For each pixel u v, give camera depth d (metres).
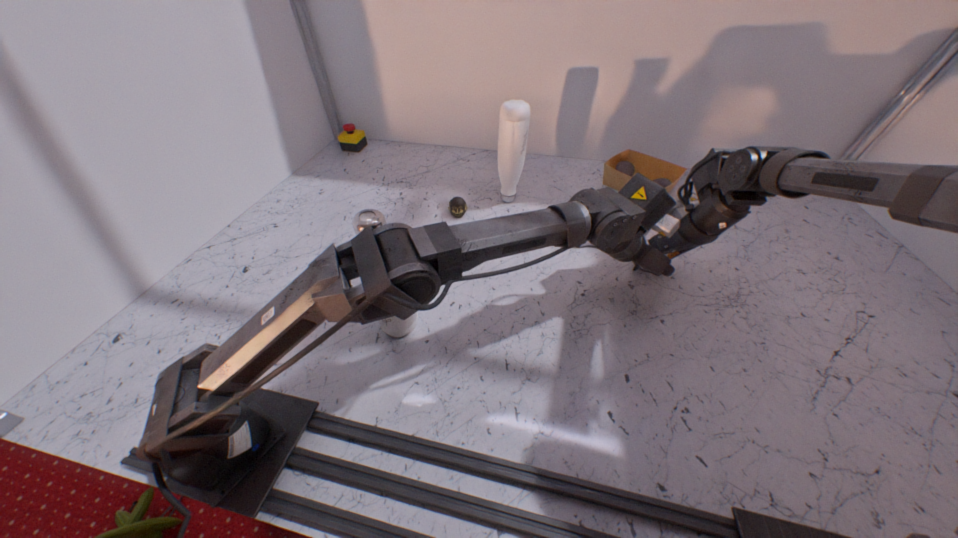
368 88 1.047
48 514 1.015
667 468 0.427
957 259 0.641
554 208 0.406
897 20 0.690
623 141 0.985
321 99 1.079
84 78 0.530
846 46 0.734
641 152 0.996
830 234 0.765
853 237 0.757
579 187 0.926
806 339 0.564
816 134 0.863
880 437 0.453
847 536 0.359
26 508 1.027
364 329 0.588
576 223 0.387
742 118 0.874
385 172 1.000
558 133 1.011
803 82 0.794
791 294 0.636
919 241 0.706
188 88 0.681
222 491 0.390
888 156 0.795
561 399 0.493
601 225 0.397
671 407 0.483
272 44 0.863
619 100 0.909
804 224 0.793
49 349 0.537
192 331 0.589
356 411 0.484
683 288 0.650
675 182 0.849
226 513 1.009
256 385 0.277
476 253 0.342
